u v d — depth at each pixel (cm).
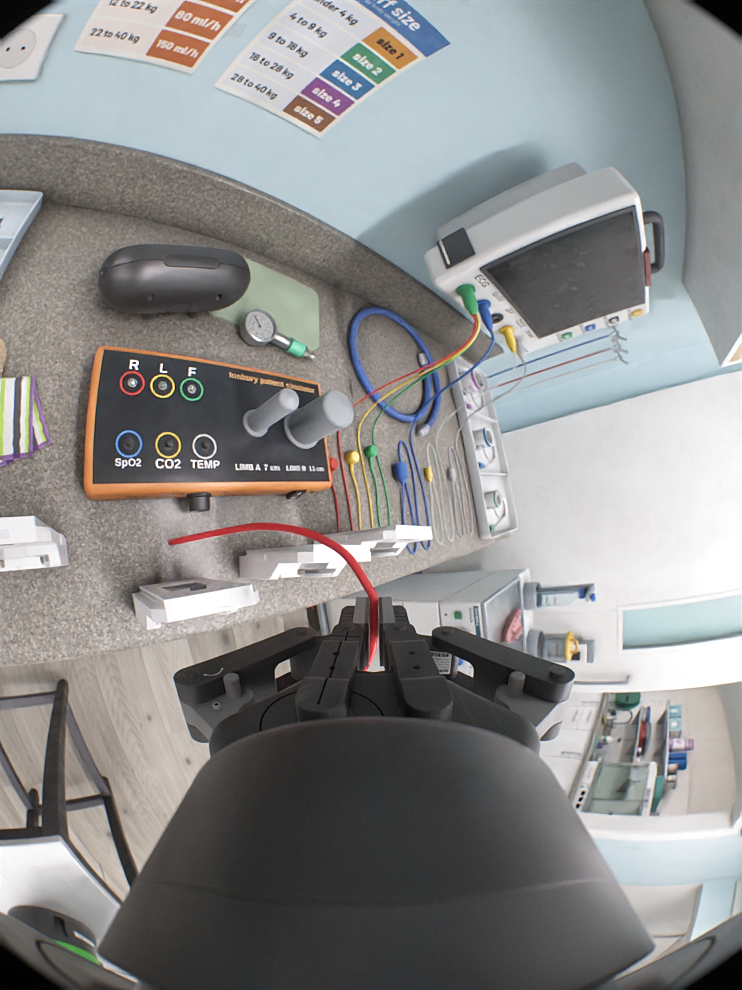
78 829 42.5
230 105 17.1
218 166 25.4
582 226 25.2
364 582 16.6
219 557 32.5
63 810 19.1
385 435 56.2
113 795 60.1
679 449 86.8
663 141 16.0
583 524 113.9
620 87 10.7
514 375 110.6
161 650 93.5
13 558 15.4
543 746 229.9
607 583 106.4
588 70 10.2
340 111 21.0
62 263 20.7
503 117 21.3
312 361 47.0
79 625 20.6
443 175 32.3
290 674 12.2
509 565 135.6
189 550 30.2
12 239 13.7
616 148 21.2
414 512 58.2
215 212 31.6
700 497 81.6
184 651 99.5
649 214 23.2
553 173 25.8
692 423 82.4
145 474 24.3
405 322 66.7
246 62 11.8
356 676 9.4
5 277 15.4
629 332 77.4
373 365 57.6
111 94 8.8
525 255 31.4
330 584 42.4
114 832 38.3
